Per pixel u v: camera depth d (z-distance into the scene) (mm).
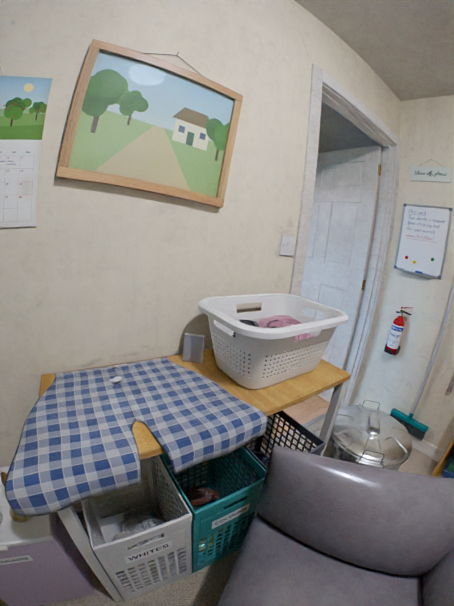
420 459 1399
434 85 999
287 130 907
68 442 445
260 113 820
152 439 510
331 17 749
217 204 825
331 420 920
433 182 1286
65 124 520
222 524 732
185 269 862
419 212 1399
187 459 502
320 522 519
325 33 831
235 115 749
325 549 514
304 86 878
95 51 458
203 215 837
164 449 483
